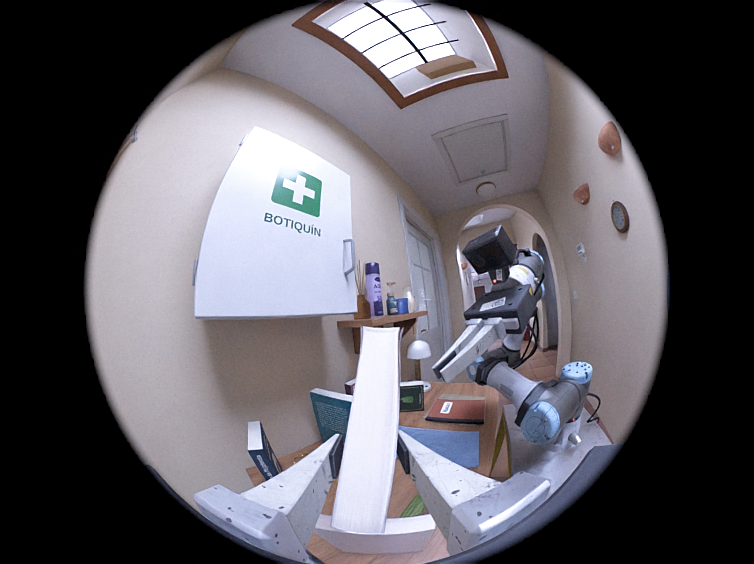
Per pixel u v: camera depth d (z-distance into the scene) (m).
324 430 0.353
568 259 1.015
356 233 0.736
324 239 0.374
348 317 0.619
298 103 0.479
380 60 0.500
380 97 0.589
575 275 0.911
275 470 0.155
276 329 0.395
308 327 0.478
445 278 1.925
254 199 0.238
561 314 1.135
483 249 0.190
